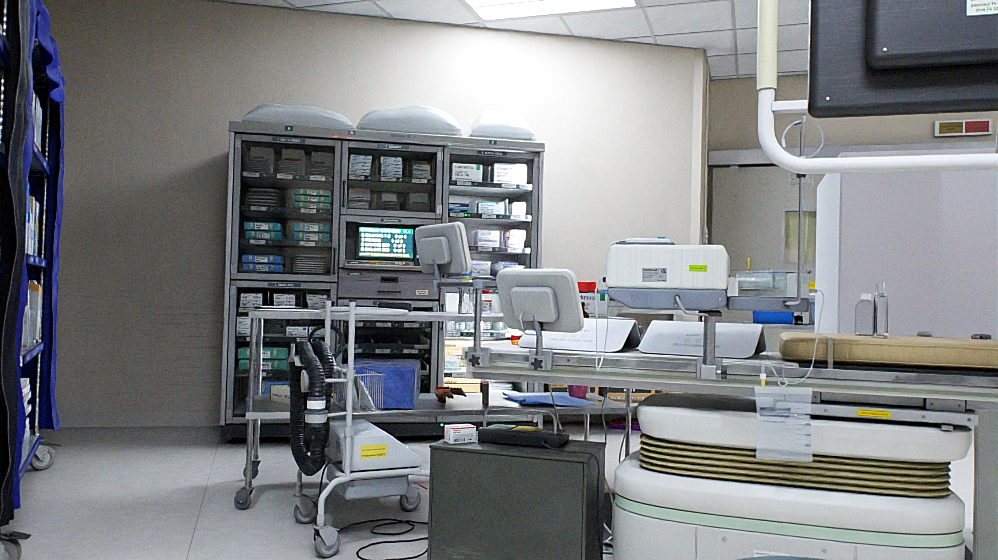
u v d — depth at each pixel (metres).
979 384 2.015
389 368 3.490
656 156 6.072
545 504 2.487
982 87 1.525
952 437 2.081
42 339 3.927
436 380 4.979
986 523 2.537
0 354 2.486
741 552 2.204
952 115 6.388
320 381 2.669
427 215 4.951
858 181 2.812
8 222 2.498
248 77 5.444
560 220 5.902
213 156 5.388
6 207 2.495
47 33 3.066
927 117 6.446
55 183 3.995
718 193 6.881
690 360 2.288
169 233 5.321
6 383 2.344
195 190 5.360
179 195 5.338
